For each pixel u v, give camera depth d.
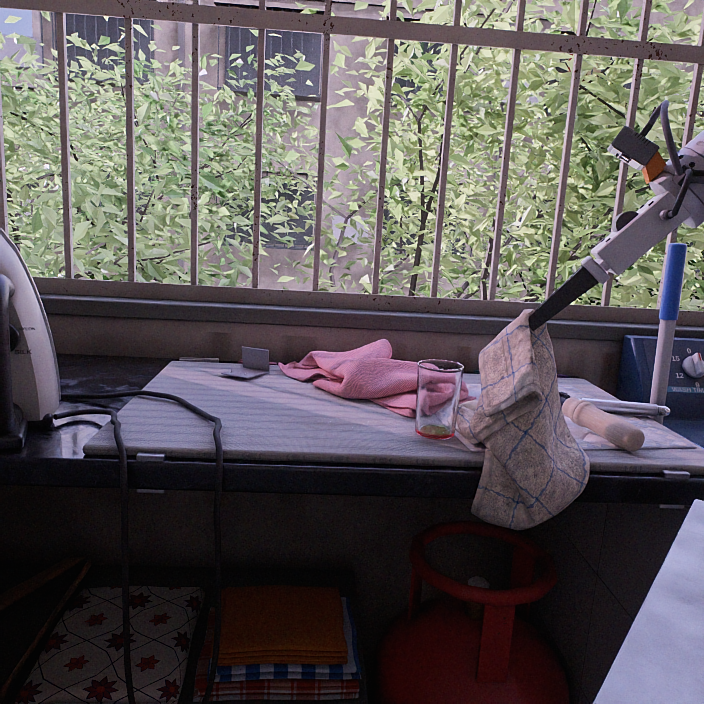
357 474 0.676
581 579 1.009
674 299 0.893
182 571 1.208
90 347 1.130
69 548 1.206
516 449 0.668
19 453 0.662
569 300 0.684
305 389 0.936
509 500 0.680
